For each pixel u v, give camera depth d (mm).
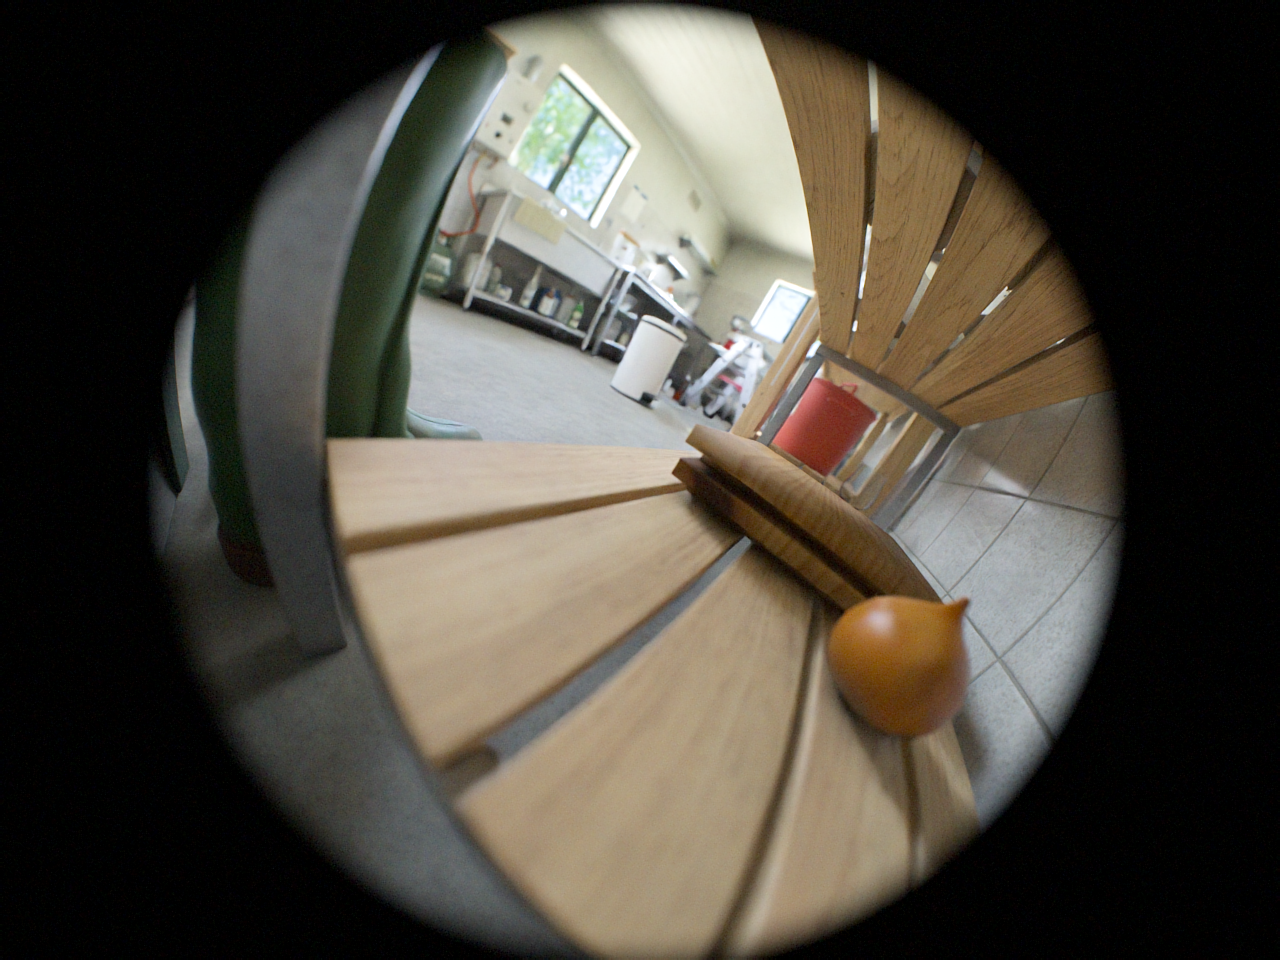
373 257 103
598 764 64
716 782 71
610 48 1188
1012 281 152
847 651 115
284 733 91
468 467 147
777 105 1284
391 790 104
